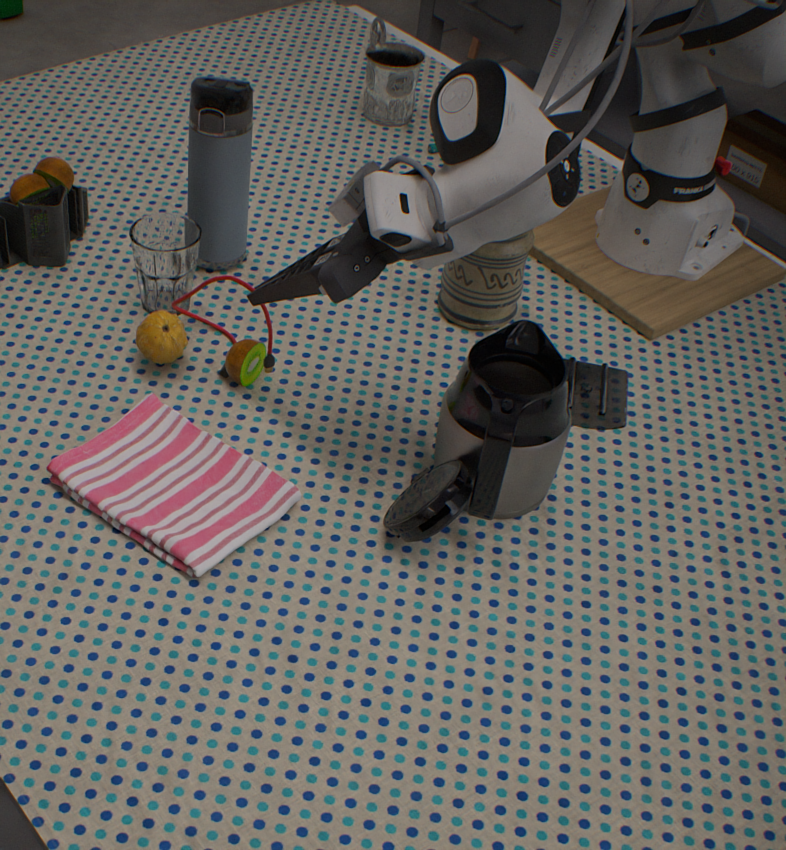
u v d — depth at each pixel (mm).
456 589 1291
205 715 1178
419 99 2012
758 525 1368
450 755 1154
